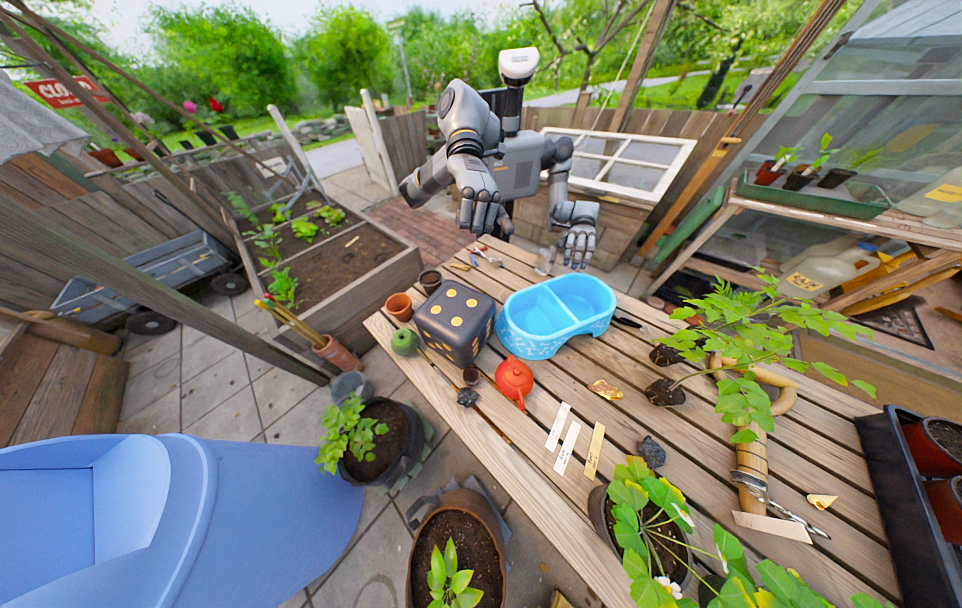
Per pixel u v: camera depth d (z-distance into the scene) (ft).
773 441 1.150
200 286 6.940
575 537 0.987
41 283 4.607
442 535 2.014
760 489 0.892
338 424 2.061
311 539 2.040
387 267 3.871
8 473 1.036
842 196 2.609
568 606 2.067
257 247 4.977
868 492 0.987
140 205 5.123
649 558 0.705
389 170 9.434
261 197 6.719
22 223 1.317
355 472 2.399
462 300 1.448
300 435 3.641
